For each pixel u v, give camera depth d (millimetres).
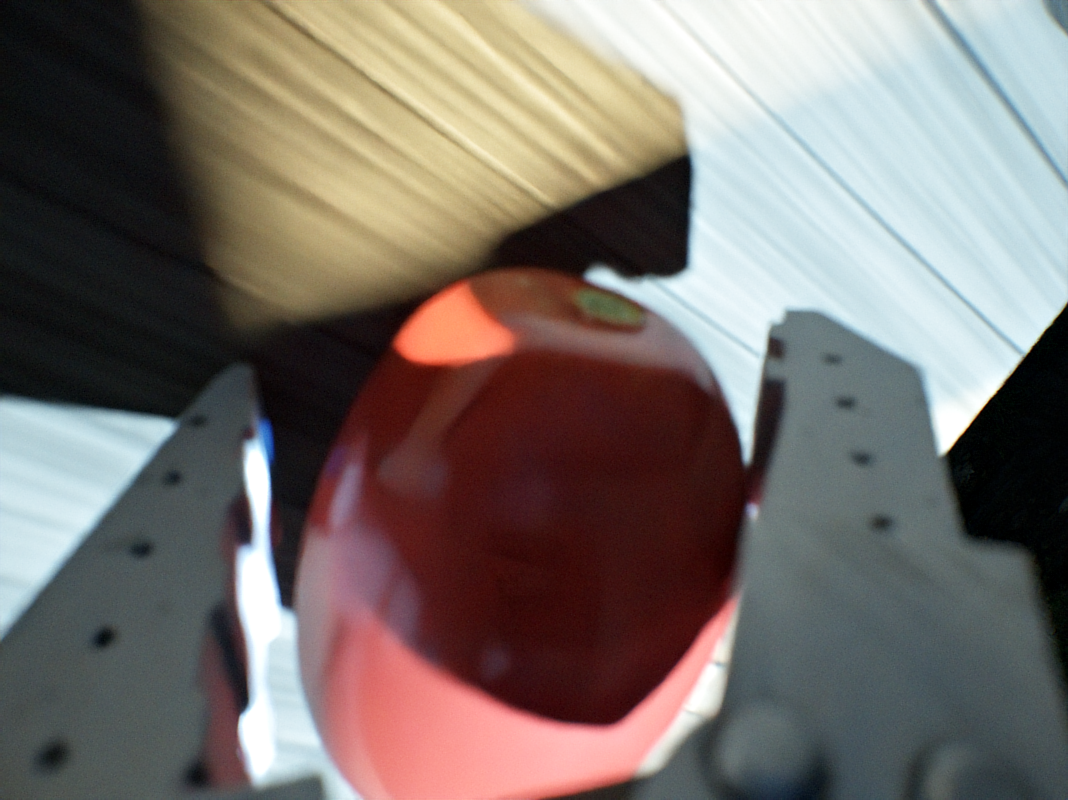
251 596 86
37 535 109
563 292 95
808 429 86
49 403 102
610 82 111
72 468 106
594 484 80
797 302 141
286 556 125
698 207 125
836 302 145
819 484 78
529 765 89
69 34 86
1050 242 159
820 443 84
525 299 89
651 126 116
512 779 91
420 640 85
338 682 92
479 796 92
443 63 101
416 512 83
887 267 146
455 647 84
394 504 84
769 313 140
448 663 84
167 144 94
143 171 94
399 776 93
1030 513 1744
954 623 52
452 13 99
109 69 89
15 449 103
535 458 80
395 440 85
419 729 88
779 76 120
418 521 83
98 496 109
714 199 125
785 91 122
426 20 98
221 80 93
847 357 100
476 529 81
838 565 56
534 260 118
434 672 85
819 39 120
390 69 99
